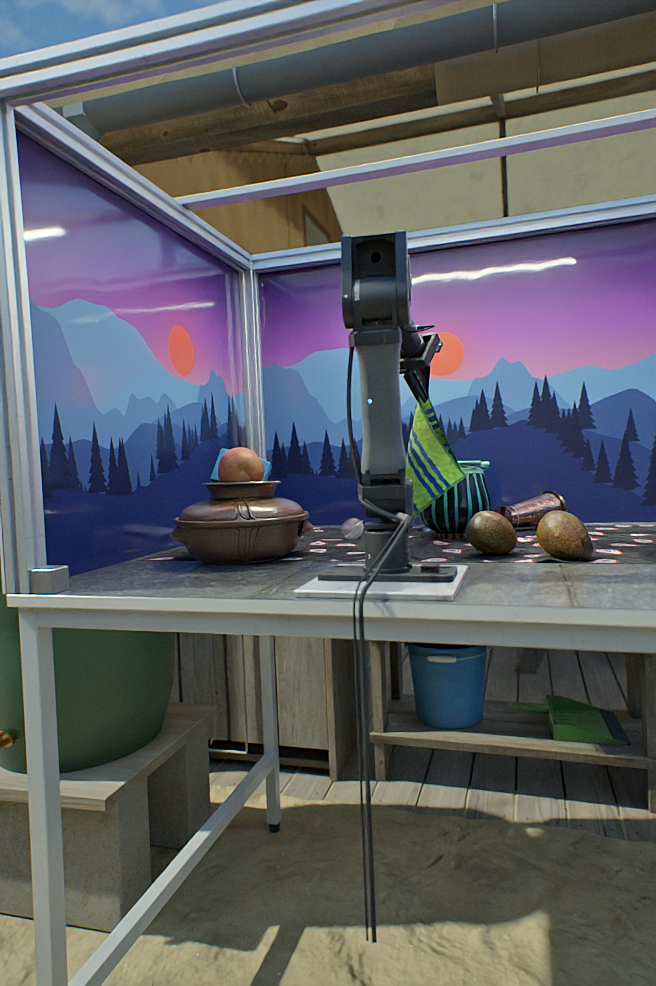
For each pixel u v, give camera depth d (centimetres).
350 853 168.9
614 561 99.7
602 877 157.0
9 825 150.6
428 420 120.2
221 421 161.0
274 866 164.8
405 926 143.1
